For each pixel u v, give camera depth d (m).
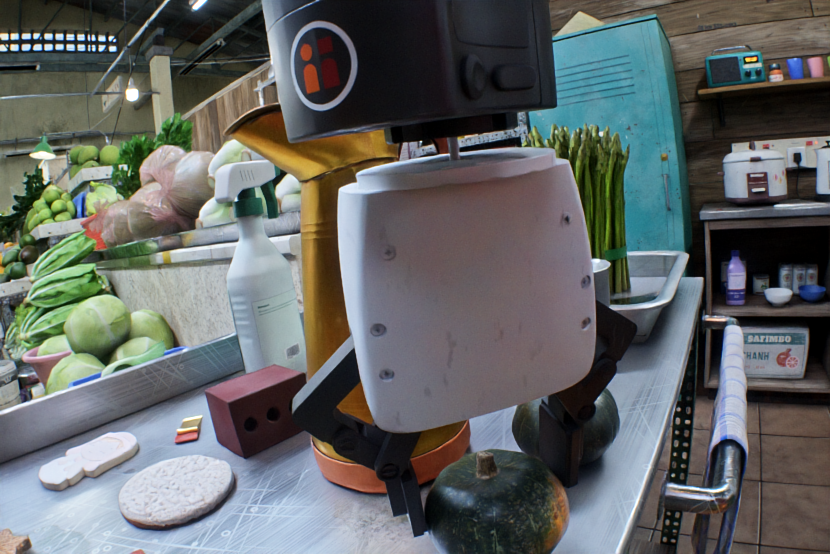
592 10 1.982
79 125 6.299
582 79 1.686
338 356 0.179
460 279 0.155
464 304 0.159
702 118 1.801
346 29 0.100
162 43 4.896
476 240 0.153
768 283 1.654
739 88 1.527
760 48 1.557
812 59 1.352
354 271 0.155
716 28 1.655
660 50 1.473
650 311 0.452
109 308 0.877
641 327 0.454
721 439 0.336
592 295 0.175
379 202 0.146
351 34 0.100
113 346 0.888
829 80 1.285
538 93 0.133
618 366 0.416
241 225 0.480
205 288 0.939
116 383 0.433
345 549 0.227
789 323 1.494
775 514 0.955
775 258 1.703
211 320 0.952
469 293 0.158
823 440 1.173
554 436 0.215
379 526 0.245
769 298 1.493
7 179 5.403
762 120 1.633
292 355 0.502
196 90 8.034
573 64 1.694
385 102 0.105
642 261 0.721
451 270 0.154
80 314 0.836
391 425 0.171
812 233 1.577
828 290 1.442
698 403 1.666
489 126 0.144
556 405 0.212
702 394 1.728
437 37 0.100
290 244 0.704
